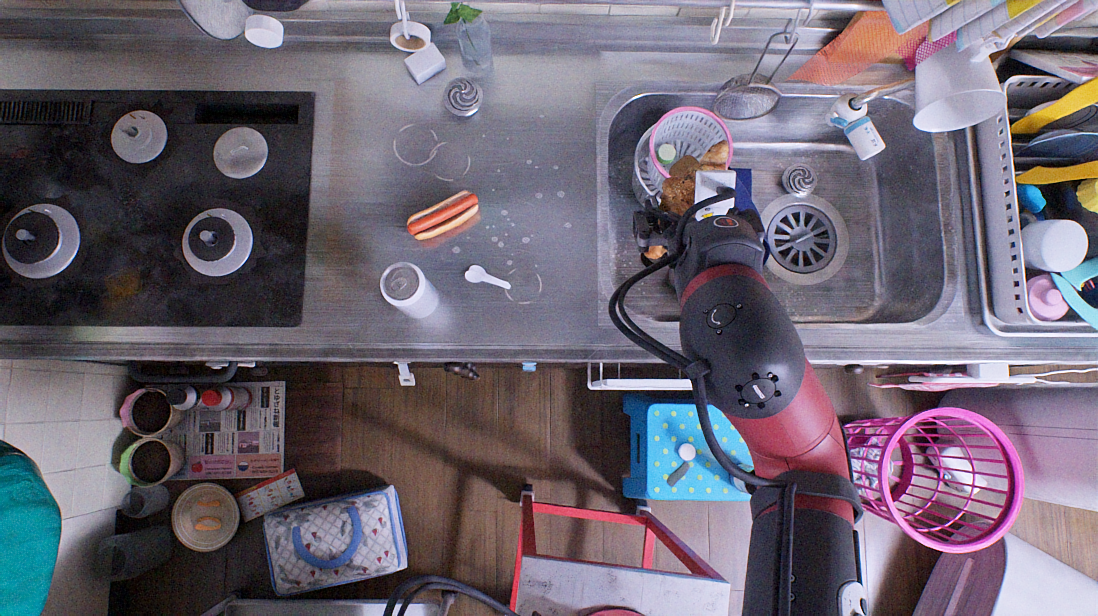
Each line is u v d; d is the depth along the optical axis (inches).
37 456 57.82
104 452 67.23
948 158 45.30
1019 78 42.09
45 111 43.85
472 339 42.72
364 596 70.84
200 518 71.00
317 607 66.76
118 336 42.18
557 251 43.68
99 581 66.40
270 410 73.12
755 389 19.79
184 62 44.92
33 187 43.16
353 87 44.95
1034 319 39.71
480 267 43.16
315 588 66.82
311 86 44.89
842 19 44.25
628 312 43.37
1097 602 63.82
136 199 43.22
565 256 43.65
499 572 71.55
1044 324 39.68
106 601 67.52
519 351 42.49
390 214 43.76
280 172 43.71
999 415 64.25
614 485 73.15
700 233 23.56
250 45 45.20
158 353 41.90
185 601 70.30
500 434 73.62
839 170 52.46
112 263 42.58
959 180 45.09
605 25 43.83
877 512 69.98
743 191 51.27
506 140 44.68
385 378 74.18
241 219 43.02
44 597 46.31
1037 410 59.66
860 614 18.35
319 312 42.72
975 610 64.29
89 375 64.84
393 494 69.81
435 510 72.29
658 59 45.79
